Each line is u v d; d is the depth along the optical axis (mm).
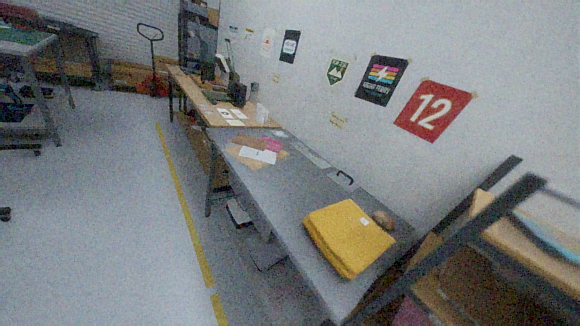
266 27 1676
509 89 645
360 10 1010
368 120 1045
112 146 1960
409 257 924
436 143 819
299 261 575
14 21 2471
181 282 1123
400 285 583
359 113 1082
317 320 579
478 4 678
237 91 1649
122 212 1383
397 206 977
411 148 896
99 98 2761
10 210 1097
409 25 846
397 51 895
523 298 597
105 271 1058
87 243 1148
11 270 947
